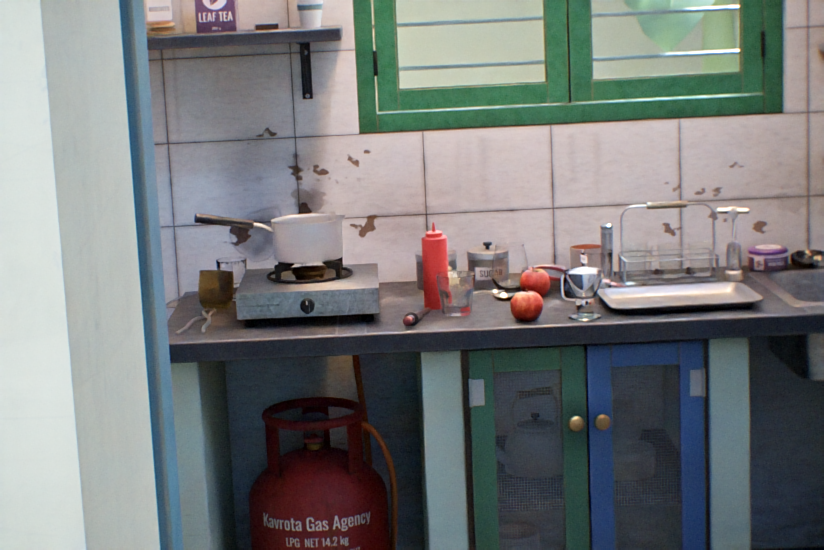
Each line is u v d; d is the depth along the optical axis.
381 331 3.427
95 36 0.564
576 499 3.475
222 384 3.943
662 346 3.413
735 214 3.752
